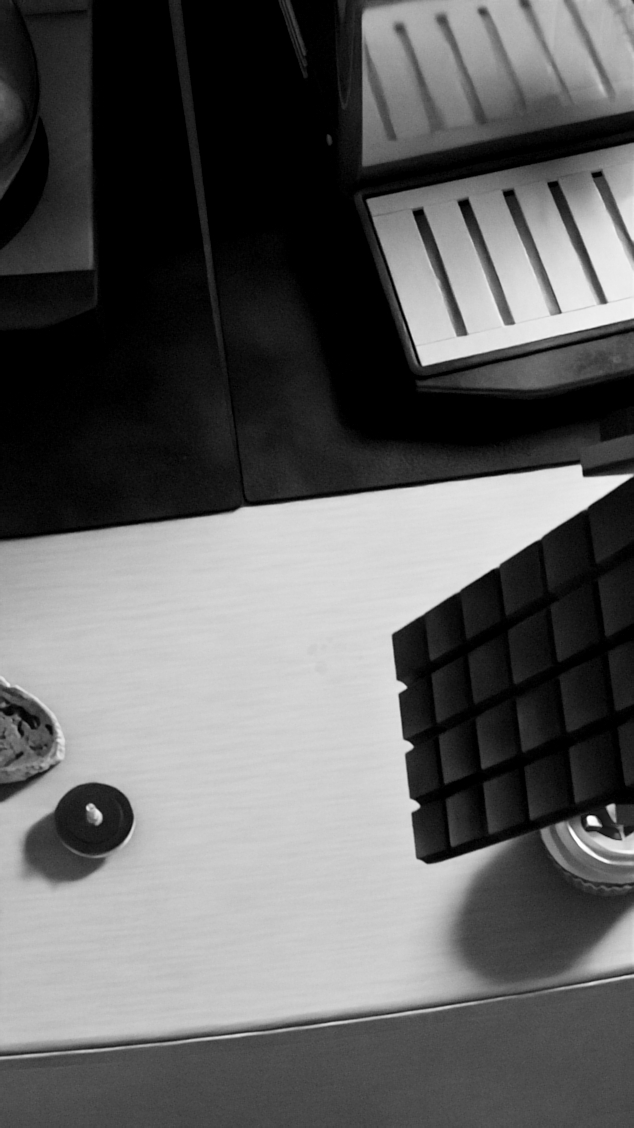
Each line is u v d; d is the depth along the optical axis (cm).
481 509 99.5
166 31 118.9
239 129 114.3
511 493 100.0
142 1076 87.0
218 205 111.0
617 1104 106.3
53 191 105.8
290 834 88.9
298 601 96.4
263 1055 86.2
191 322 106.2
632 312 102.9
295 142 113.7
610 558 47.2
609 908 86.3
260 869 87.8
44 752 89.8
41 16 113.5
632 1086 102.8
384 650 94.7
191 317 106.4
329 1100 95.0
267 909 86.6
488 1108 101.5
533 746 50.1
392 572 97.3
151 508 99.3
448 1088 96.2
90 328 102.3
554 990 84.2
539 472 100.7
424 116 105.6
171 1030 82.9
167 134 114.1
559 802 48.5
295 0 111.6
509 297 103.6
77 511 99.2
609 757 46.2
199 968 84.7
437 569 97.4
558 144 110.1
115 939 85.6
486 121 107.1
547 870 87.6
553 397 103.1
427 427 102.1
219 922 86.2
